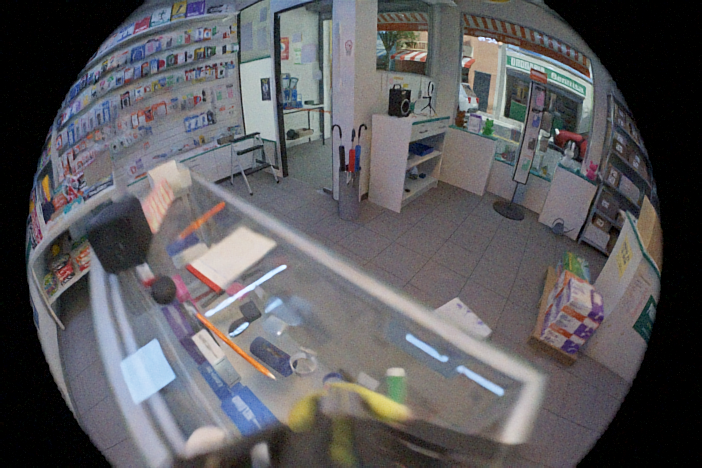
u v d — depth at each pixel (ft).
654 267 1.845
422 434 0.269
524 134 6.852
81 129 5.027
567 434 2.530
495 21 7.407
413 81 8.191
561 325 3.685
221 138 9.836
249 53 9.618
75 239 5.537
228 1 6.724
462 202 9.164
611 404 2.368
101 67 3.920
